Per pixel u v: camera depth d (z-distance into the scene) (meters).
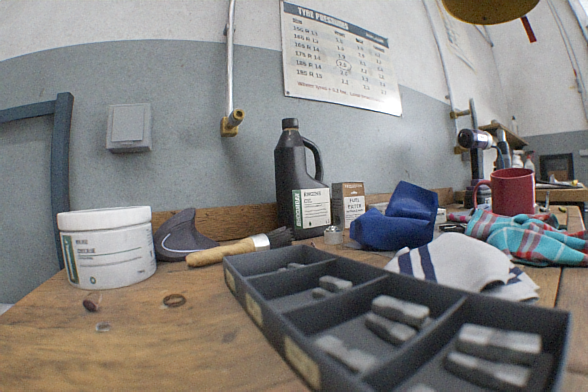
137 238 0.240
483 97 1.198
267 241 0.352
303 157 0.456
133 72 0.397
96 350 0.102
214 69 0.477
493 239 0.231
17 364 0.056
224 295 0.212
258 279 0.190
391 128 0.723
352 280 0.209
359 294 0.155
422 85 0.827
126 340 0.122
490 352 0.069
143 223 0.260
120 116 0.348
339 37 0.629
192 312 0.175
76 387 0.065
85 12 0.320
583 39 0.655
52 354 0.081
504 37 1.352
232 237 0.478
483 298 0.103
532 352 0.054
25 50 0.254
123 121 0.352
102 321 0.139
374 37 0.701
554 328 0.061
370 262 0.286
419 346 0.087
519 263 0.187
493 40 1.464
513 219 0.236
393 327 0.120
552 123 1.154
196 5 0.447
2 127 0.249
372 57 0.689
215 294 0.214
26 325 0.096
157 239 0.317
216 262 0.312
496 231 0.232
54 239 0.324
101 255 0.201
